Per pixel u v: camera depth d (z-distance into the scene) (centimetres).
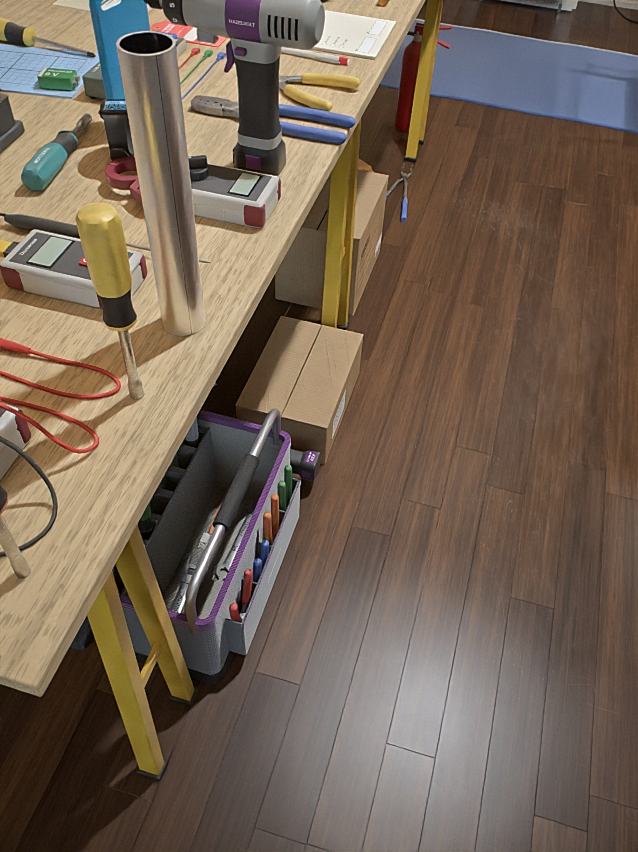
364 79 104.3
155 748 111.3
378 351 184.8
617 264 212.7
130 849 111.3
